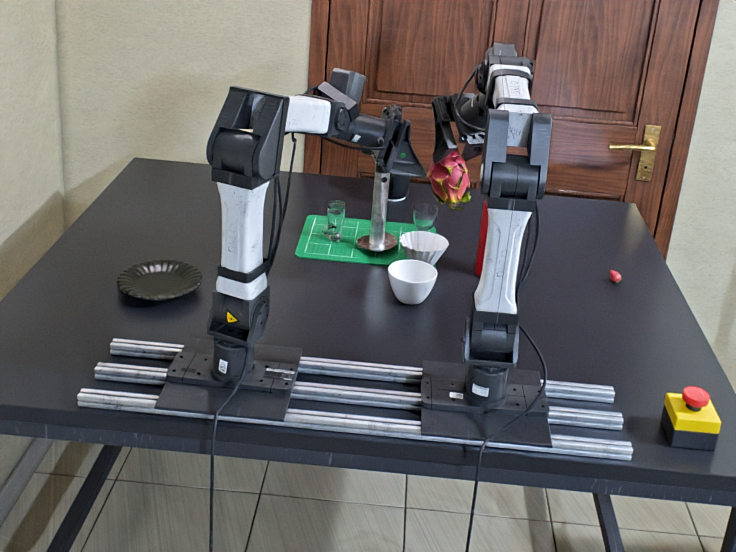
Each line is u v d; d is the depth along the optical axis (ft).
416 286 5.614
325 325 5.424
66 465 8.338
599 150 8.023
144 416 4.478
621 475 4.428
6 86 7.007
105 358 4.921
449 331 5.470
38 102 7.644
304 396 4.699
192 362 4.742
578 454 4.447
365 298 5.773
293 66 7.898
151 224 6.555
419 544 7.754
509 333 4.506
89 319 5.281
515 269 4.405
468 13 7.675
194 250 6.219
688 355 5.424
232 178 4.281
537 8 7.657
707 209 8.170
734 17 7.576
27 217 7.630
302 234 6.575
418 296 5.672
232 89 4.383
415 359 5.151
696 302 8.492
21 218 7.510
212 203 6.994
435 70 7.857
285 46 7.840
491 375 4.517
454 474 4.518
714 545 8.017
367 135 5.257
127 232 6.401
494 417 4.551
